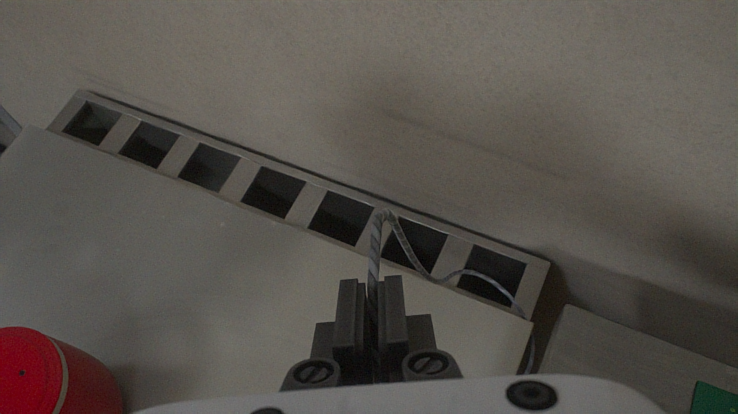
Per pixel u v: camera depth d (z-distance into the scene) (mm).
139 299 537
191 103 611
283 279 535
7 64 735
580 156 422
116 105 661
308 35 442
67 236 572
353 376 149
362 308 166
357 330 156
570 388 104
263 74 510
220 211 571
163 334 521
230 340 513
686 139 368
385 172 557
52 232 575
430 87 431
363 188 602
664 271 495
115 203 584
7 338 416
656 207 433
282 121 562
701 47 312
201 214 571
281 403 107
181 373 504
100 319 531
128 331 524
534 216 511
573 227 499
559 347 378
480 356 491
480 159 477
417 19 382
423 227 571
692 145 370
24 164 613
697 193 403
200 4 467
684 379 364
